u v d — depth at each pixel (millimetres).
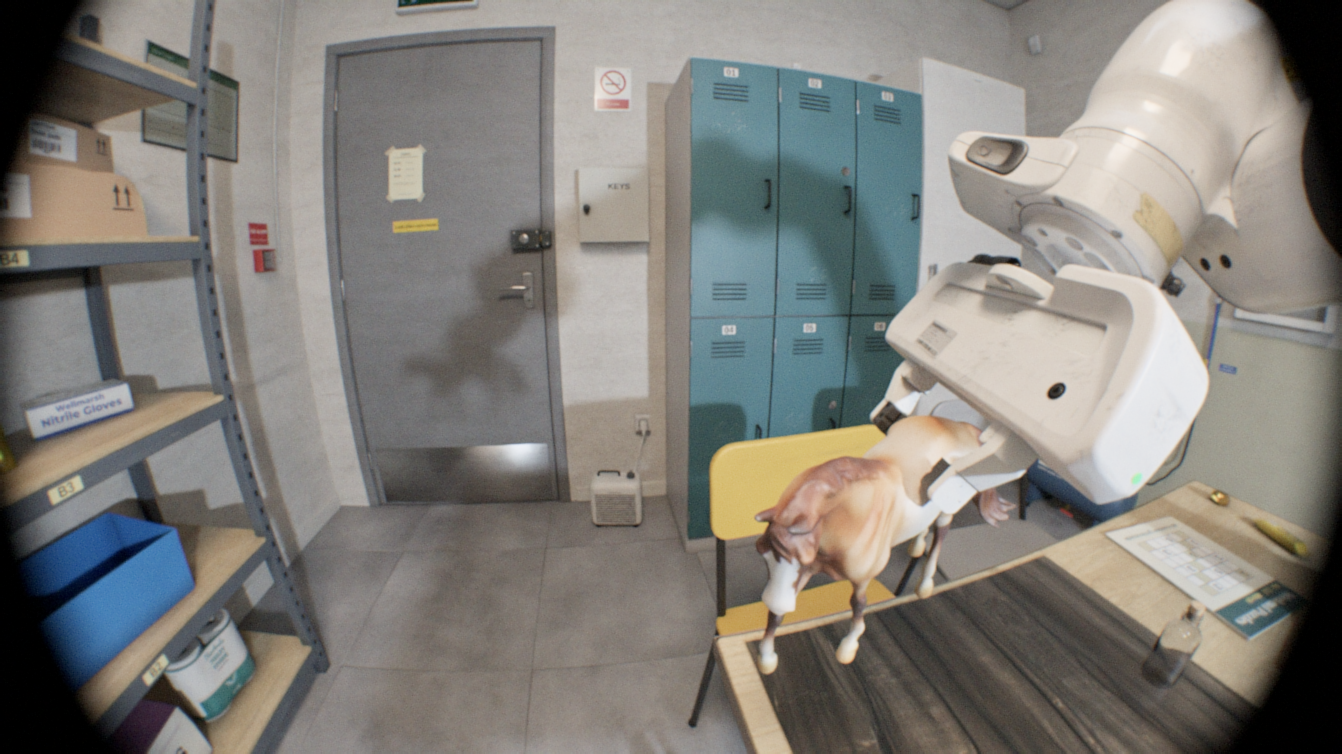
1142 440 108
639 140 1748
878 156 1426
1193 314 1217
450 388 1839
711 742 895
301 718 806
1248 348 1003
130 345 790
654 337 1944
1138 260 145
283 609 1162
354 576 1394
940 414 958
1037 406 141
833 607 799
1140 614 363
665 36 1662
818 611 792
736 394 1527
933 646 394
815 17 1736
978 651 376
